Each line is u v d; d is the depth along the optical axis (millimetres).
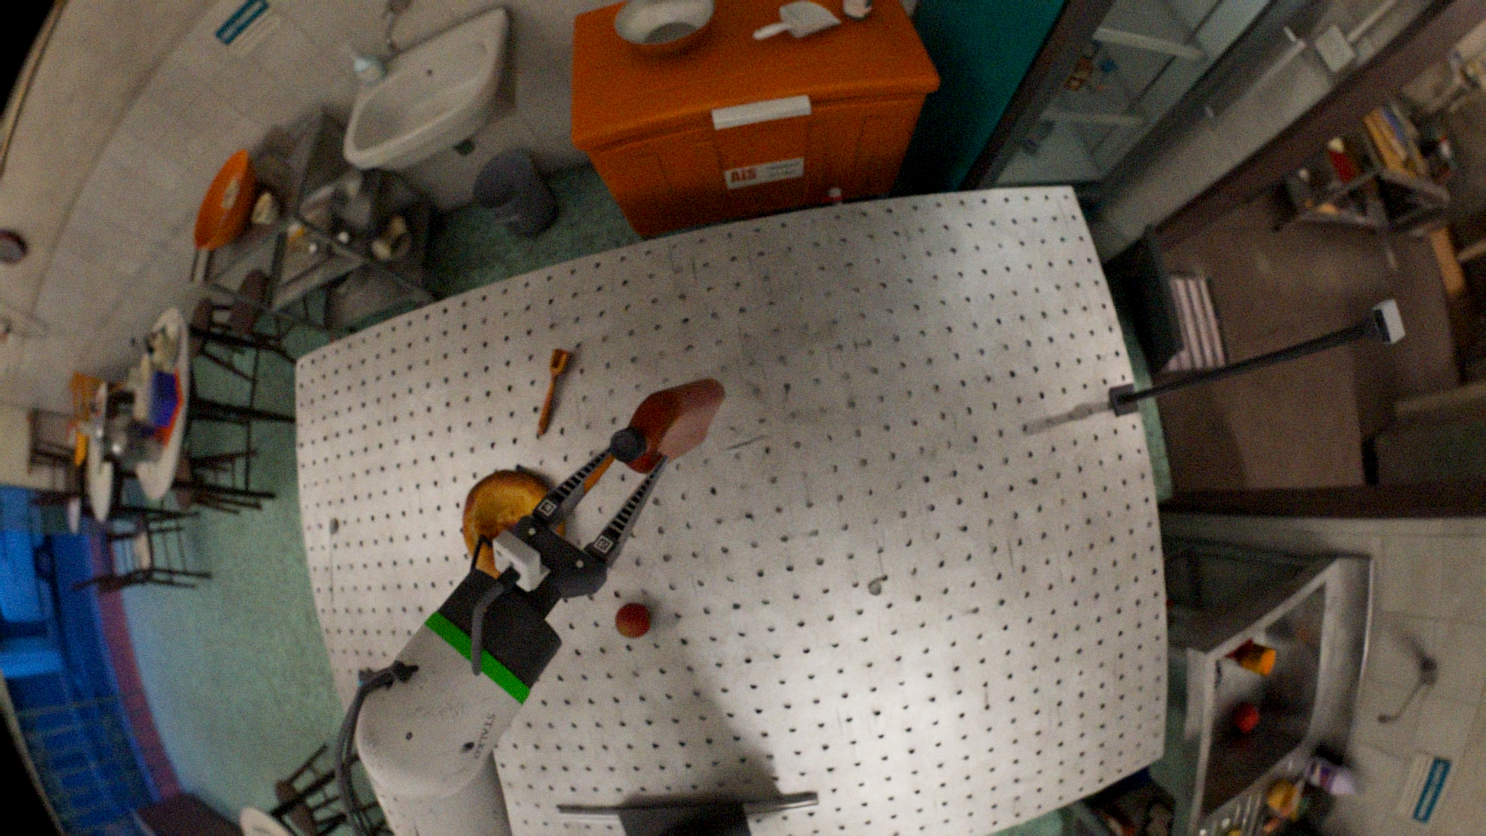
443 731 256
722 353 881
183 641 1483
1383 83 347
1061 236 905
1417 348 1640
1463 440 781
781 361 890
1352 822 389
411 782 223
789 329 885
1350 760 504
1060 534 834
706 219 1378
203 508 1600
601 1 1037
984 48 969
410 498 854
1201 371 1634
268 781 1388
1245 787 653
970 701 798
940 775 779
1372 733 460
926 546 836
